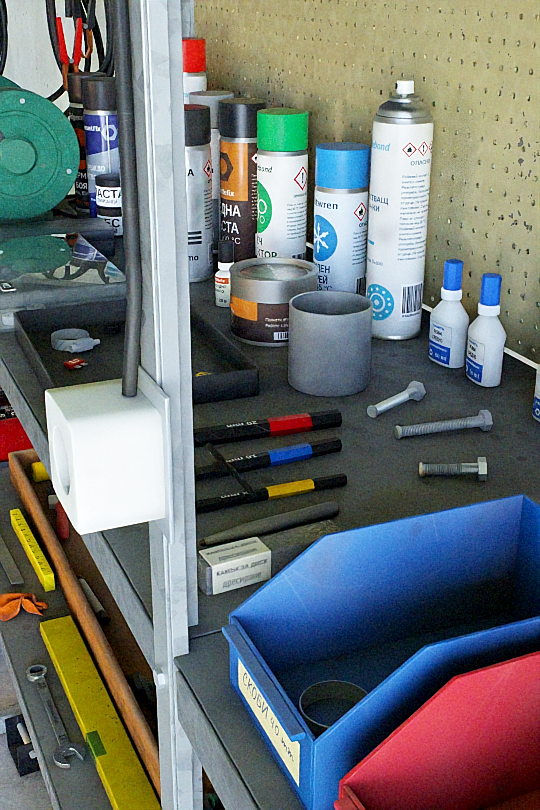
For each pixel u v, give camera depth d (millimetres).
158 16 514
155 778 1253
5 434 2353
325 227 1269
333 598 637
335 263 1280
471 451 934
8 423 2346
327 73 1444
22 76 3764
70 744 1350
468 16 1129
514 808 538
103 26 2715
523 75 1059
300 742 531
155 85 525
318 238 1283
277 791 552
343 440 955
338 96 1425
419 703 529
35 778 2172
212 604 711
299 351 1045
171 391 590
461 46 1148
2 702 2392
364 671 640
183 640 656
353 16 1355
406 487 870
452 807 527
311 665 645
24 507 1930
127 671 1485
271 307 1166
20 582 1695
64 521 1852
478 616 689
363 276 1304
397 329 1200
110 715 1379
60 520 1854
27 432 1045
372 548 634
